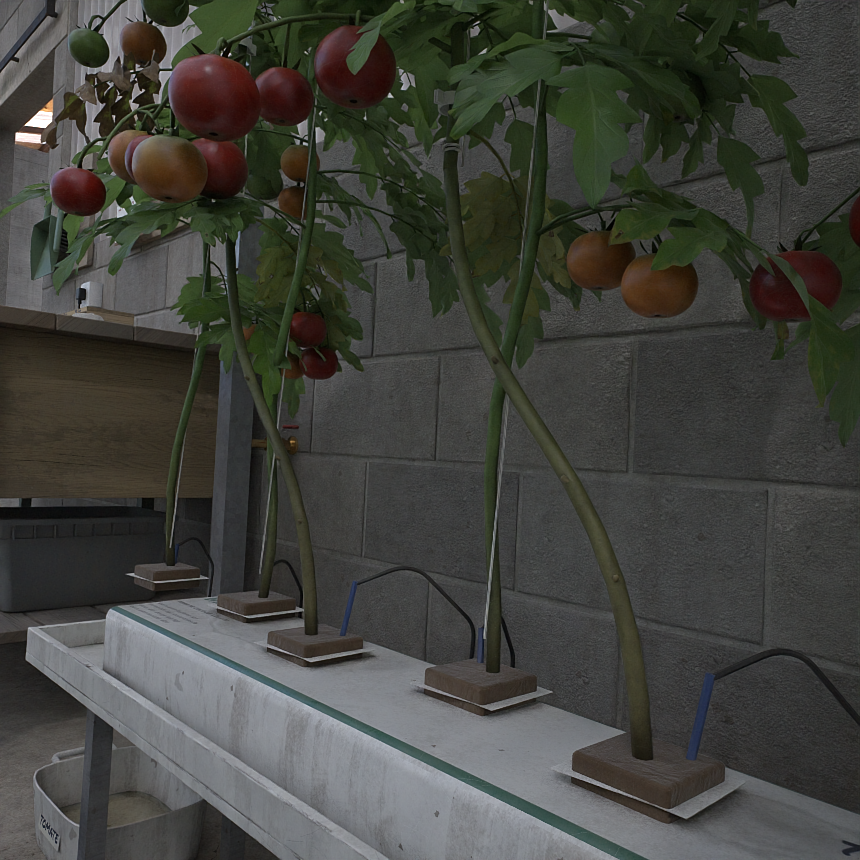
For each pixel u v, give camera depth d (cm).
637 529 108.0
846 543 88.1
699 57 58.1
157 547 181.2
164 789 127.5
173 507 121.1
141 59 102.6
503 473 126.8
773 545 94.2
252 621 95.8
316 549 165.8
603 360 113.6
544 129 74.7
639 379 109.0
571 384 117.6
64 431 156.2
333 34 61.6
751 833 47.2
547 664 118.3
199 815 113.3
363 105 64.7
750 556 96.2
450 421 136.7
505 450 126.7
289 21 65.9
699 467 101.7
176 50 240.2
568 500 117.0
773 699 93.2
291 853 61.0
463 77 56.3
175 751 76.6
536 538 121.2
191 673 82.0
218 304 108.7
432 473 139.5
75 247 105.2
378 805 58.3
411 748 58.0
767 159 97.2
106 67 285.3
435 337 140.7
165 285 229.2
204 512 203.5
